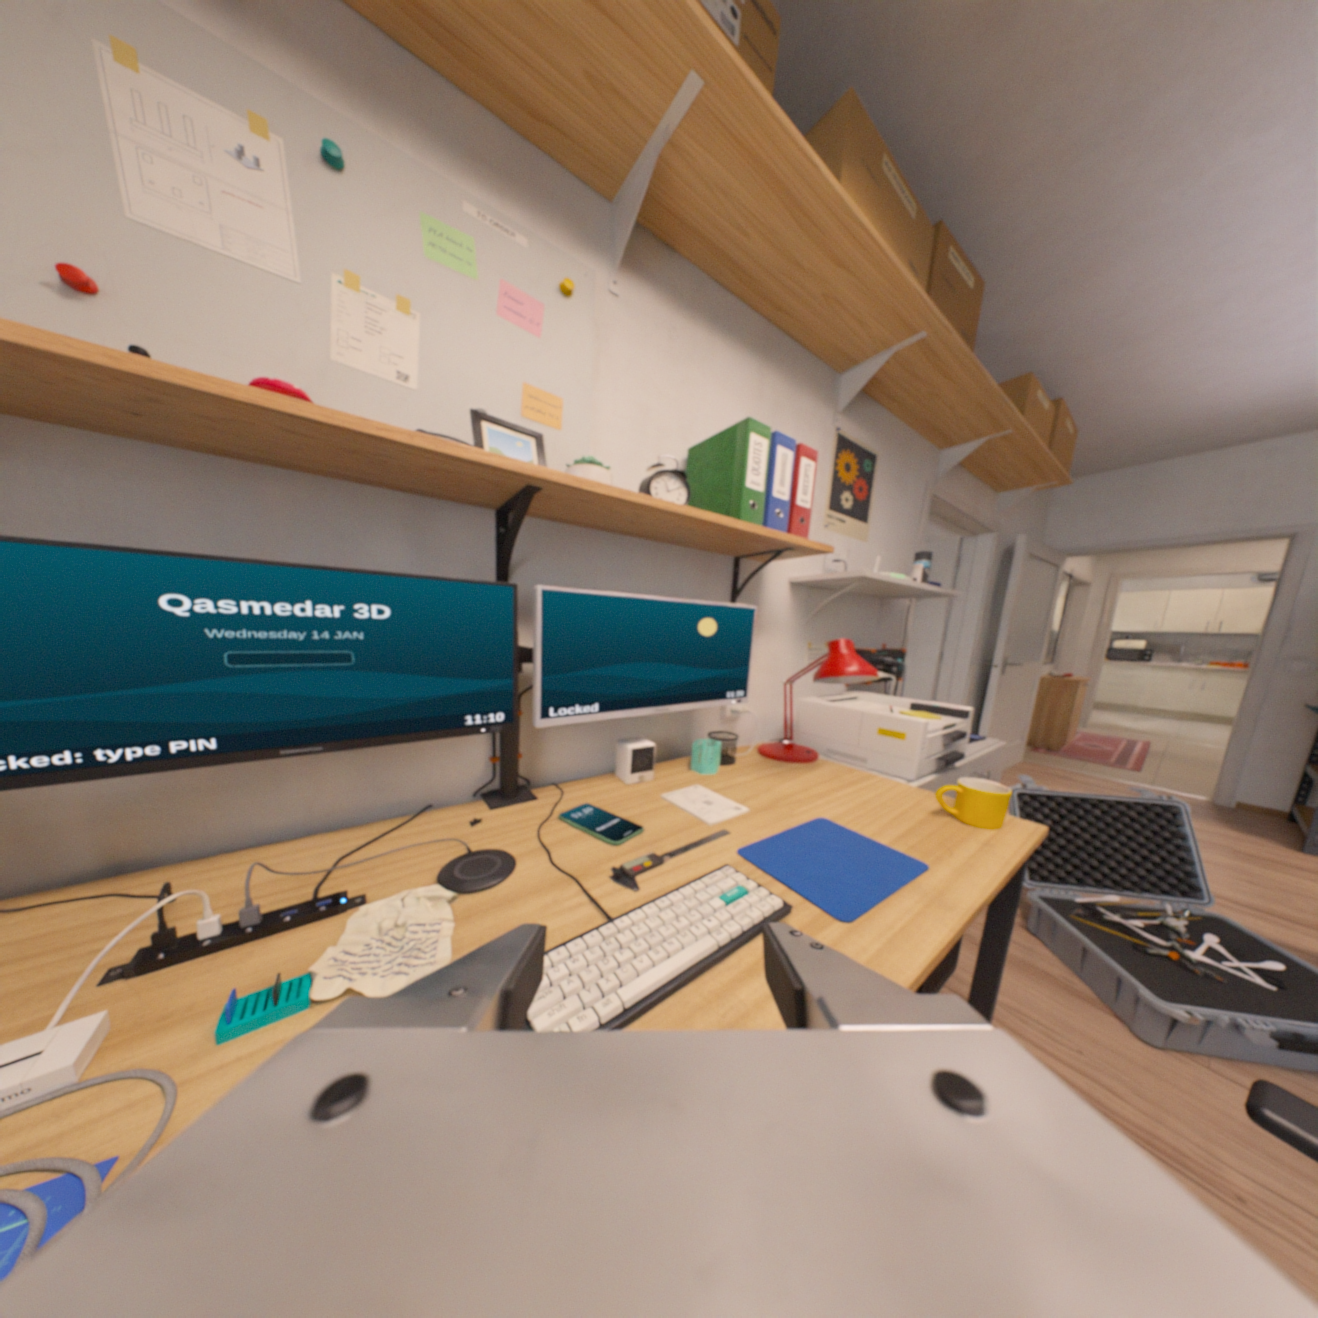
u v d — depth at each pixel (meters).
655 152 0.672
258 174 0.504
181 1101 0.284
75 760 0.410
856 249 0.844
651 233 0.826
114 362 0.345
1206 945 1.056
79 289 0.441
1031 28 0.738
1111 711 5.455
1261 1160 0.710
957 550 2.399
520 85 0.606
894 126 0.886
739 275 0.915
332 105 0.540
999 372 1.685
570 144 0.677
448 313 0.641
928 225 0.936
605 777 0.928
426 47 0.569
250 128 0.494
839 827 0.718
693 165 0.702
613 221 0.774
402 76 0.575
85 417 0.436
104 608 0.405
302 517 0.590
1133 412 1.940
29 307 0.429
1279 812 2.168
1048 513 2.843
